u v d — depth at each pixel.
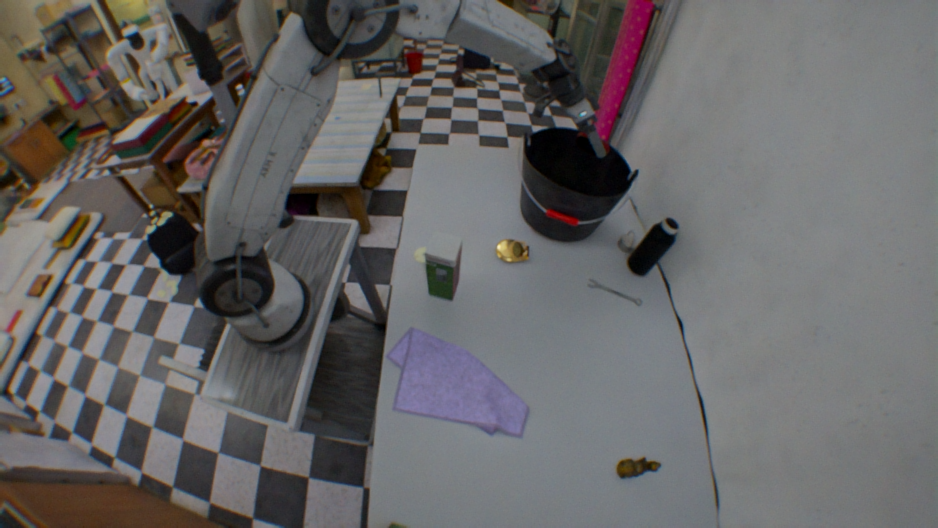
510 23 0.391
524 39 0.415
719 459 0.467
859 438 0.198
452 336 0.675
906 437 0.137
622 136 0.985
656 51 0.710
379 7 0.260
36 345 1.082
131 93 1.362
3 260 1.368
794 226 0.370
